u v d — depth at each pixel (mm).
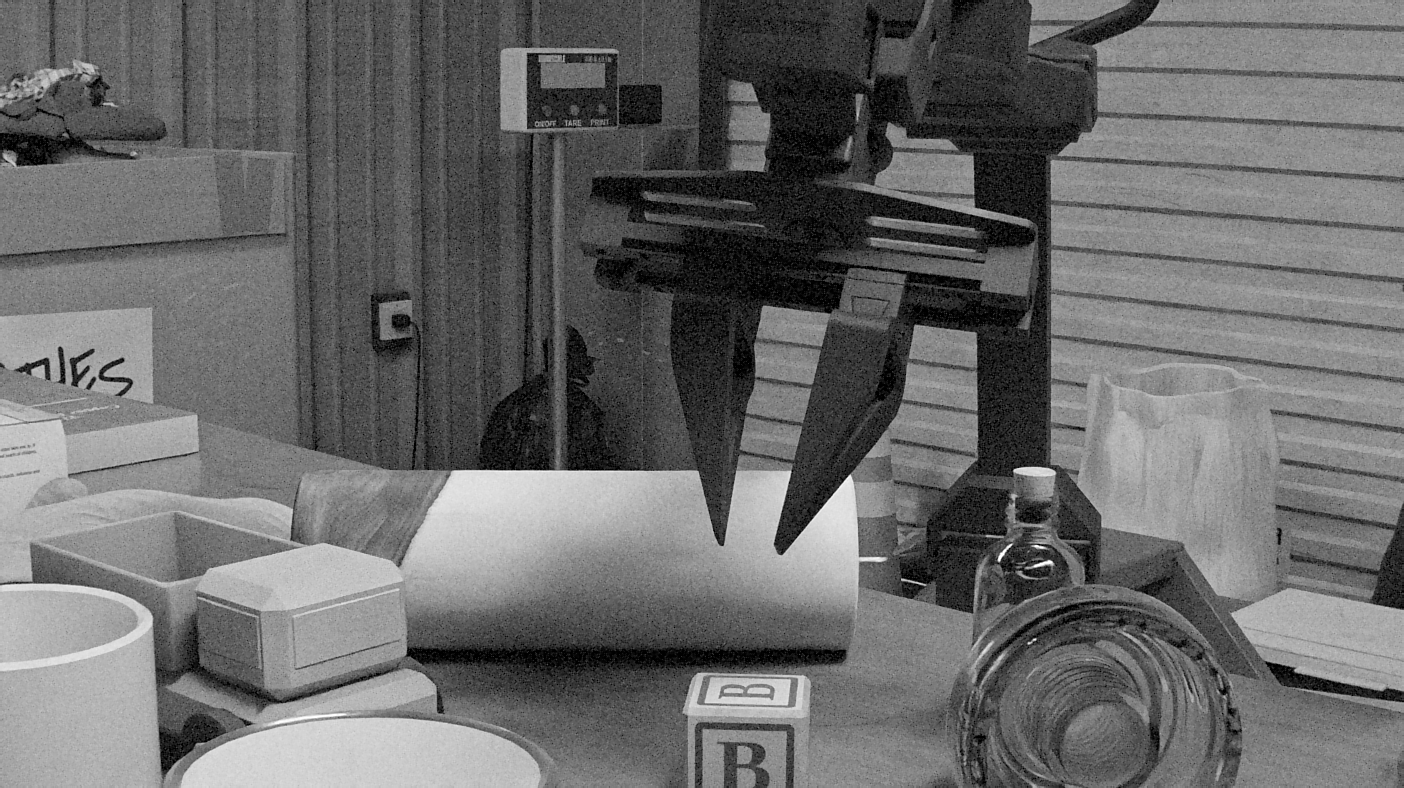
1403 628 2316
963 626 835
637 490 775
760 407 3996
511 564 758
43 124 2900
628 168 4267
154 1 3713
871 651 799
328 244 4106
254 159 2997
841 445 599
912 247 639
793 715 603
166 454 1181
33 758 461
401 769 452
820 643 781
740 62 551
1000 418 1089
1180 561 2268
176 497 862
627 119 3920
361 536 758
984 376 1082
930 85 664
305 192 4013
